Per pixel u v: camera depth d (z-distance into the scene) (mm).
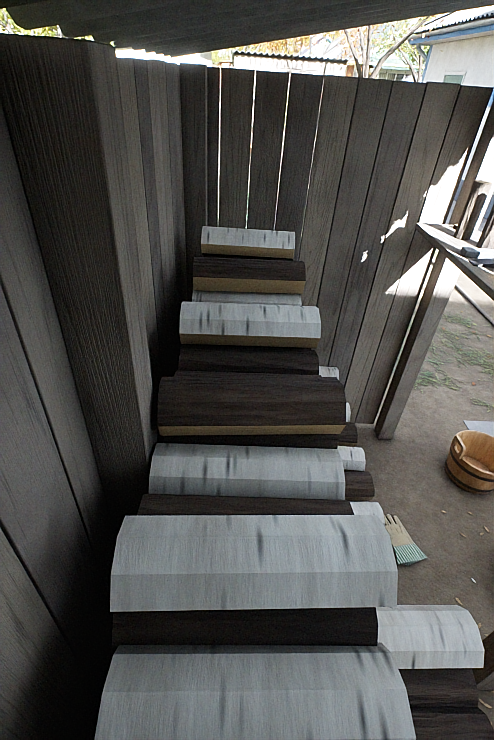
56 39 336
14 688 433
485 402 2805
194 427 675
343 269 1871
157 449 687
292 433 718
